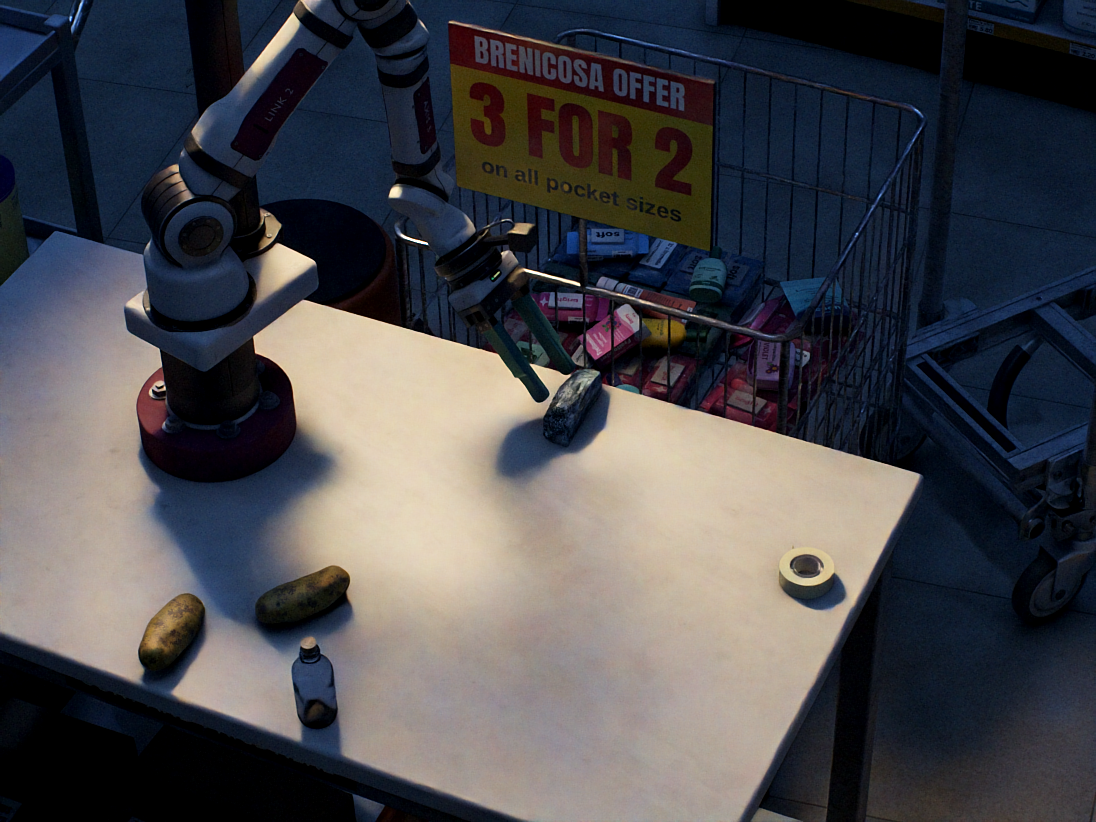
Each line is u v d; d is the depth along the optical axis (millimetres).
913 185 3146
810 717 3368
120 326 2824
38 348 2797
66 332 2818
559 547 2537
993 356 3939
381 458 2644
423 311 2959
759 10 4647
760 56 4611
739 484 2602
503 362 2760
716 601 2474
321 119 4481
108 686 2425
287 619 2443
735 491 2594
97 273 2900
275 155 4398
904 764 3299
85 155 3150
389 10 2413
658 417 2685
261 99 2416
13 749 2948
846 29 4588
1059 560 3398
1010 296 4054
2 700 3415
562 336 3184
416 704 2377
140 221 4259
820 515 2564
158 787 2862
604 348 3123
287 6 4783
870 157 3165
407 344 2787
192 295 2496
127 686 2410
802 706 2367
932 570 3577
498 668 2411
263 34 4708
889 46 4569
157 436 2607
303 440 2669
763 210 4243
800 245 4167
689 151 2632
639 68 2591
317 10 2388
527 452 2647
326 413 2701
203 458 2597
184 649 2437
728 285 3264
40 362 2778
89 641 2446
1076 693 3386
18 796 2892
